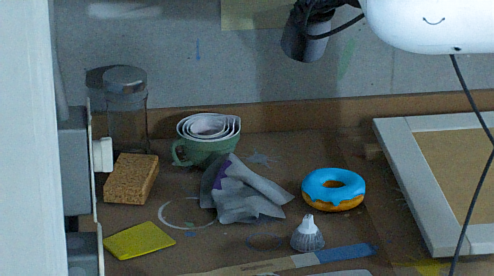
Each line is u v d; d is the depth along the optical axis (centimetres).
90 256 141.5
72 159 141.7
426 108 227.3
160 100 222.5
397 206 203.7
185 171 213.8
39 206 123.8
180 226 198.9
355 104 225.3
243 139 223.4
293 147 220.8
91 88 220.0
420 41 133.2
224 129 212.2
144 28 216.4
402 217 200.8
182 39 218.1
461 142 214.7
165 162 216.5
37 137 121.2
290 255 191.7
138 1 214.2
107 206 204.2
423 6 130.8
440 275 186.9
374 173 212.8
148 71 219.9
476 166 207.7
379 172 213.1
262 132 225.6
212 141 208.5
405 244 194.1
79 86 219.5
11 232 124.7
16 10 115.0
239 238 195.8
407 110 227.0
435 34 132.5
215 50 219.7
